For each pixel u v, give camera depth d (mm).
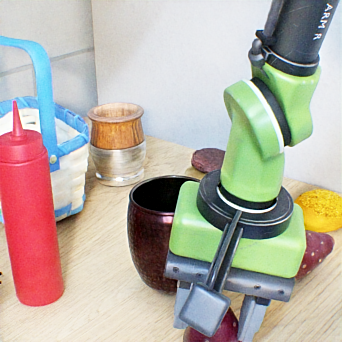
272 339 565
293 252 419
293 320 589
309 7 336
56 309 615
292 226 430
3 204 579
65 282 659
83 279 664
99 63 1161
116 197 844
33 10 1025
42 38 1056
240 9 911
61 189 745
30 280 604
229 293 634
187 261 434
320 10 337
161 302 624
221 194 449
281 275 430
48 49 1072
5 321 597
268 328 580
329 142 882
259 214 413
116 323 593
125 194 852
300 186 860
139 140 862
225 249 366
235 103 385
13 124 563
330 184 903
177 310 467
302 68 358
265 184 405
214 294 350
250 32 913
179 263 436
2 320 598
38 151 567
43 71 649
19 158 557
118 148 846
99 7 1113
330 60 838
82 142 734
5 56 1005
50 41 1071
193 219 420
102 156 853
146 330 583
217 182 438
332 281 646
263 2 880
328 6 336
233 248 389
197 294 351
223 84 979
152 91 1090
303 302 615
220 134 1016
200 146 1055
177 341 567
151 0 1023
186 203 432
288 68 358
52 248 606
